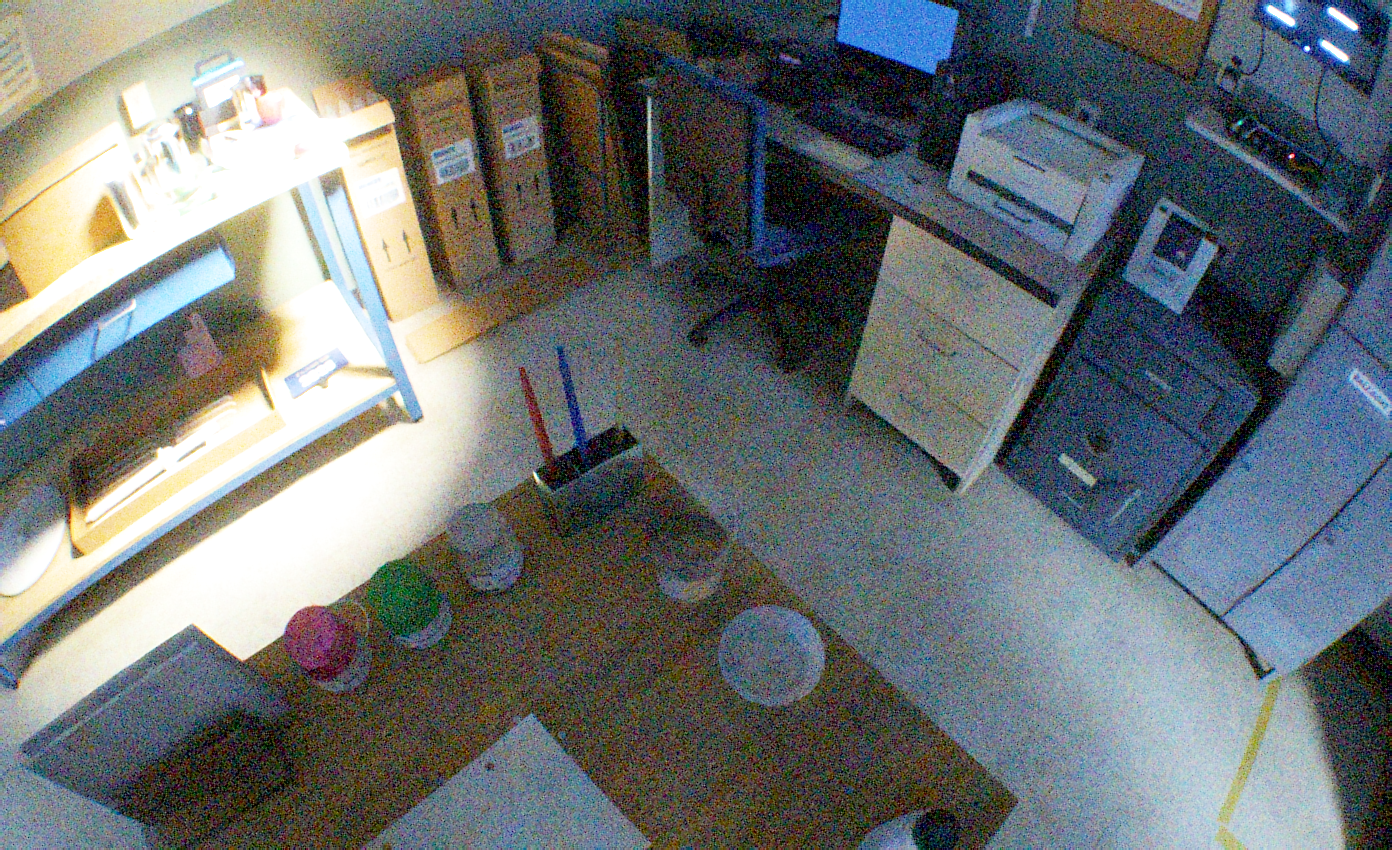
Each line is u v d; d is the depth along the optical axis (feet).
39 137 3.319
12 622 3.463
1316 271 2.996
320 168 3.800
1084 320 5.403
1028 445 5.344
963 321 4.552
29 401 2.975
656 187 6.964
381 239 6.281
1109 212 3.898
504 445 5.894
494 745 1.577
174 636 1.190
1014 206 4.091
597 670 1.756
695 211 5.592
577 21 6.799
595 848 1.411
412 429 5.993
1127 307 4.007
